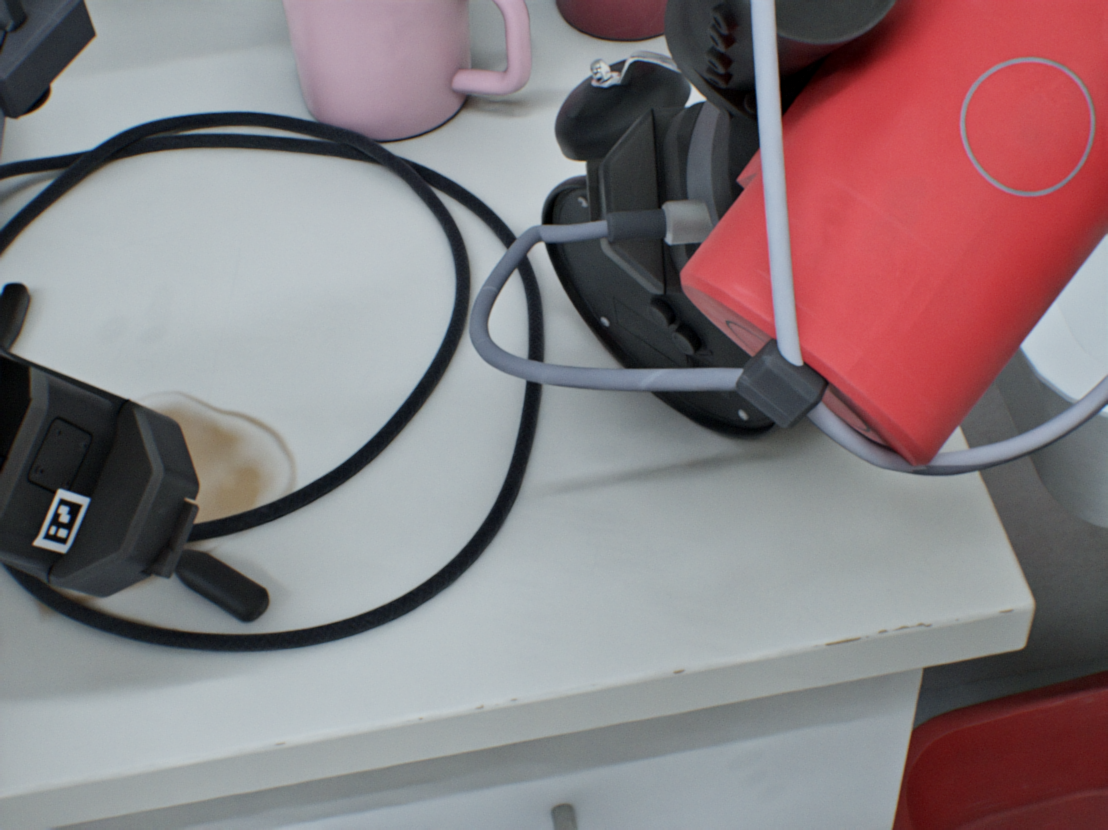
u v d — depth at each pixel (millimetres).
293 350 784
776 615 692
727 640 686
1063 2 372
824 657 690
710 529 718
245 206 841
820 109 392
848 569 704
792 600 696
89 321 798
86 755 663
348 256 818
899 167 373
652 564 709
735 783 815
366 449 740
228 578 695
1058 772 1567
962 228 372
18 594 709
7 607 705
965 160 371
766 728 786
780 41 373
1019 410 936
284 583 708
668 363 740
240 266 816
